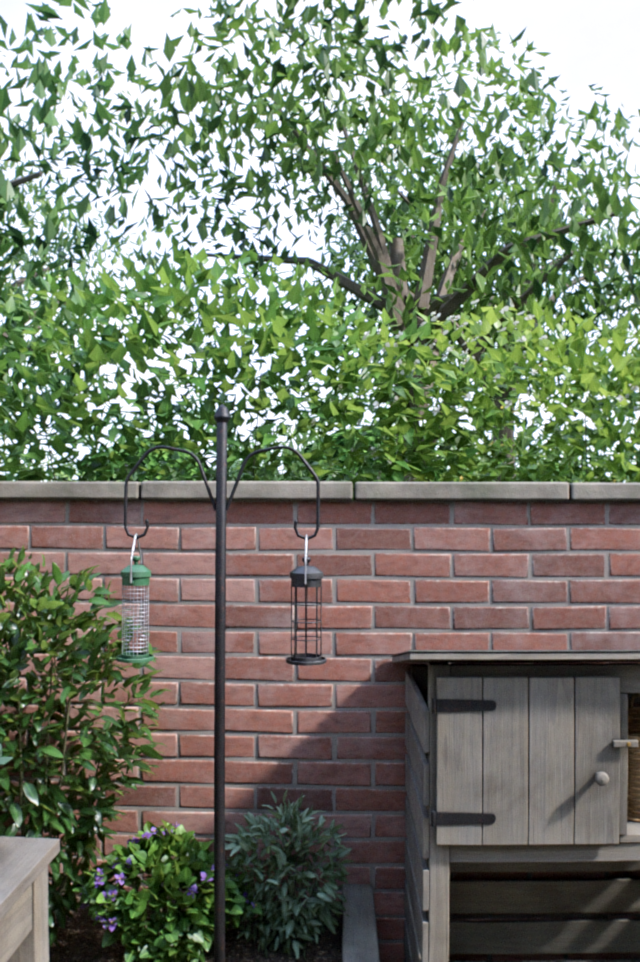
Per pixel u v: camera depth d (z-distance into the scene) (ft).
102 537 7.200
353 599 7.091
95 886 5.551
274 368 8.358
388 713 7.023
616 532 7.052
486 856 5.351
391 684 7.043
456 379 9.053
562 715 5.308
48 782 6.762
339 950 6.095
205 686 7.086
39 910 4.104
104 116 14.076
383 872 6.935
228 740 7.054
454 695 5.340
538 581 7.050
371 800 6.982
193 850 6.219
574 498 6.997
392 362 8.530
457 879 6.910
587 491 6.994
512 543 7.071
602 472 8.253
